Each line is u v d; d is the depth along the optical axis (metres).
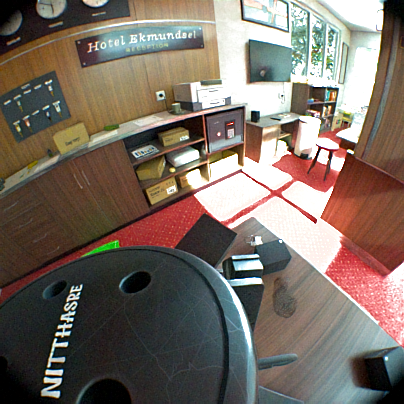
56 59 0.786
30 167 0.984
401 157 0.566
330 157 1.805
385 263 0.822
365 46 2.236
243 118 1.666
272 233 0.498
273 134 2.098
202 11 1.107
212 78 1.615
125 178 1.295
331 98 2.725
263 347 0.267
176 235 1.478
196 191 1.899
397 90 0.450
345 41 2.393
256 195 1.781
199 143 1.676
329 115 2.960
